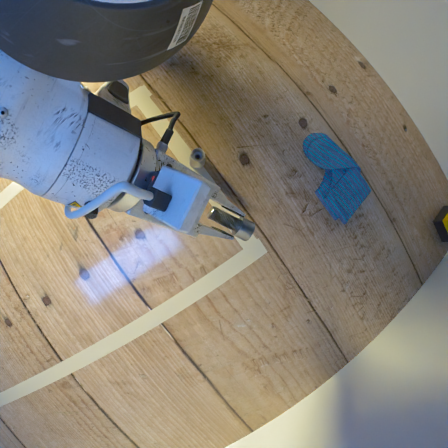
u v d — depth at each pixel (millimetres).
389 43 431
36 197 479
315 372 436
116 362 441
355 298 453
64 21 55
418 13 322
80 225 473
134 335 448
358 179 468
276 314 452
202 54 515
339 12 490
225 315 453
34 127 130
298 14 533
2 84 110
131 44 72
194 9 73
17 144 128
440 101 398
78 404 428
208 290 458
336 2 475
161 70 510
